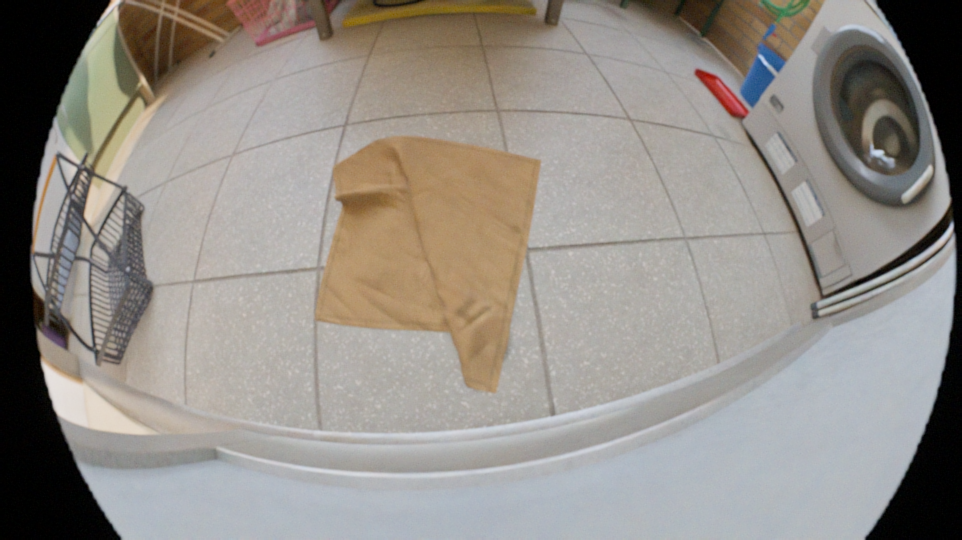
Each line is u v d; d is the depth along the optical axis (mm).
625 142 520
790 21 460
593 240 424
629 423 247
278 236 384
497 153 471
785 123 467
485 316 357
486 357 342
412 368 336
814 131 374
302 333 335
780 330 394
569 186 459
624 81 624
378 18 671
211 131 474
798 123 421
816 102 320
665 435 206
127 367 231
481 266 390
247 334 321
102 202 354
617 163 493
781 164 523
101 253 295
